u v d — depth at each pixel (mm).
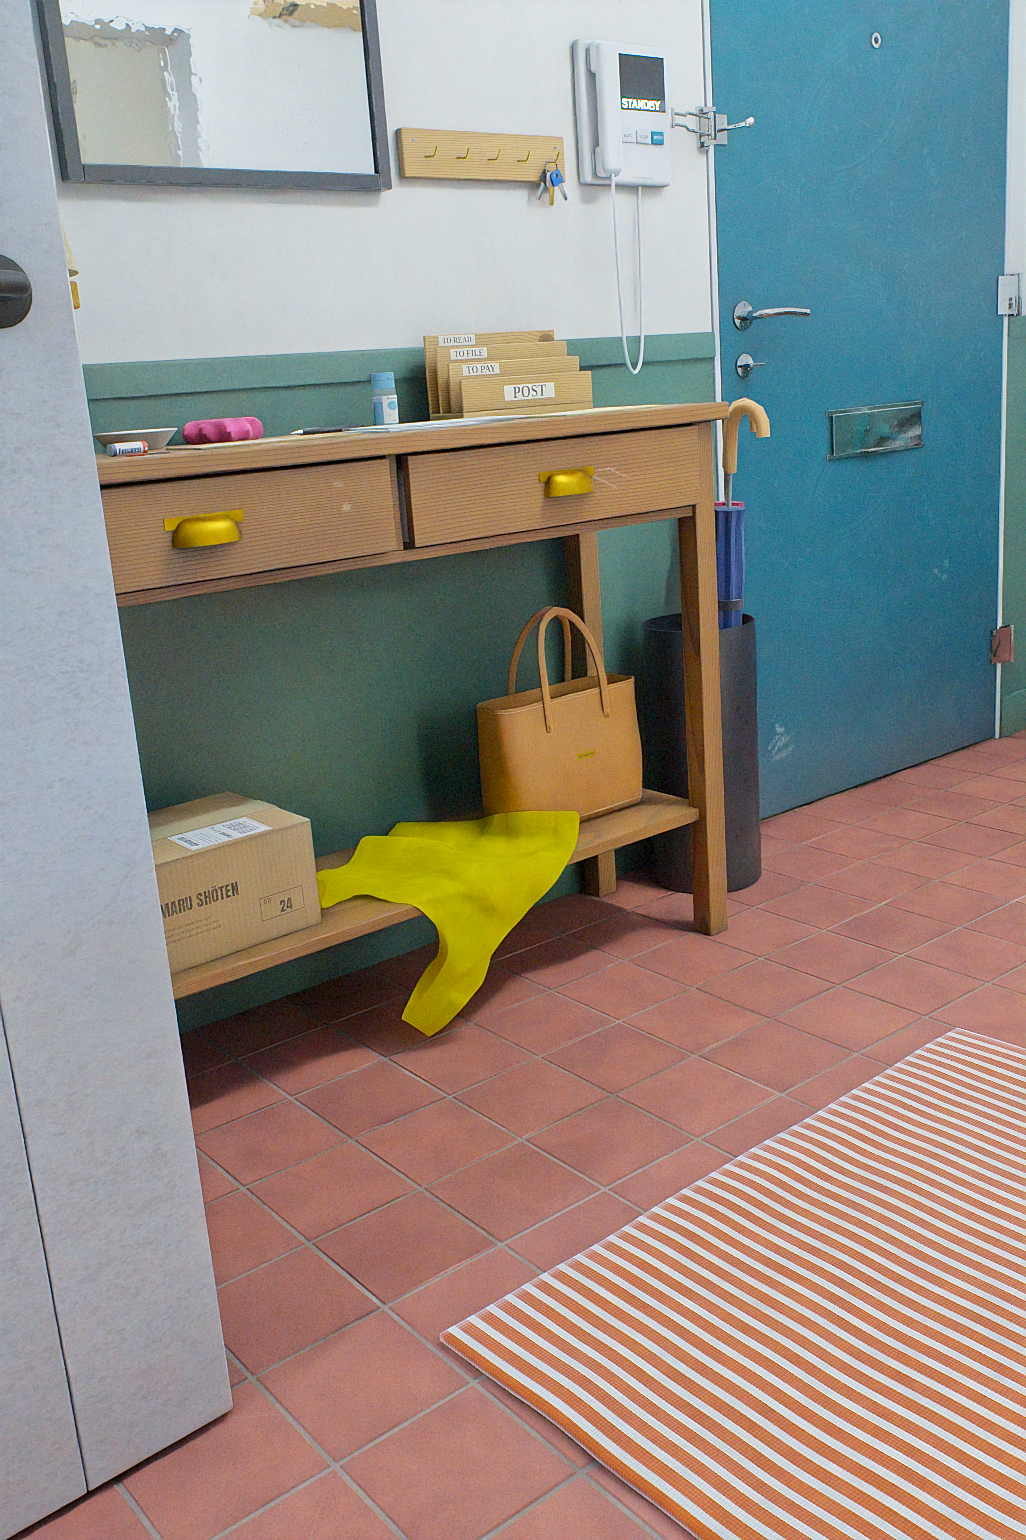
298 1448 1252
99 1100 1156
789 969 2166
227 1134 1800
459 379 2105
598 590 2401
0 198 996
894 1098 1747
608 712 2235
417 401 2188
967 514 3138
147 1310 1217
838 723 2970
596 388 2409
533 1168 1670
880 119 2747
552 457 1927
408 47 2078
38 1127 1124
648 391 2485
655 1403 1265
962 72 2880
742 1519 1126
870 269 2800
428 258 2158
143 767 1999
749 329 2615
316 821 2196
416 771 2302
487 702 2194
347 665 2185
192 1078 1962
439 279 2177
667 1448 1207
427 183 2136
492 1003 2124
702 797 2256
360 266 2087
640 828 2193
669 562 2585
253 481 1652
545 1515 1158
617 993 2127
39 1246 1141
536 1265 1487
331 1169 1701
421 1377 1331
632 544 2520
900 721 3106
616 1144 1709
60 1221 1150
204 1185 1686
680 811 2261
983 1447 1187
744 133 2527
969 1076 1792
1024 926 2262
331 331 2074
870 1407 1242
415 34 2082
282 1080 1932
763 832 2809
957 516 3116
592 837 2165
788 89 2578
